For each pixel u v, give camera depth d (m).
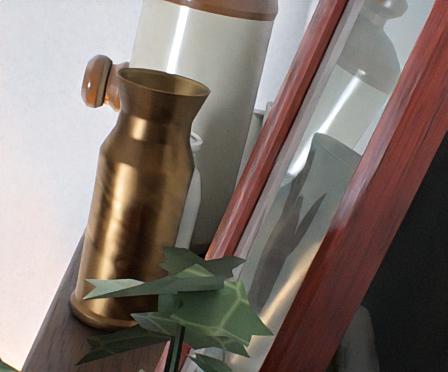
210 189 0.738
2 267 1.252
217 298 0.210
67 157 1.206
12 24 1.157
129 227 0.585
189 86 0.610
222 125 0.721
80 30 1.158
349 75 0.367
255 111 0.917
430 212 0.401
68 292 0.650
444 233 0.373
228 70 0.706
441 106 0.235
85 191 1.219
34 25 1.157
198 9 0.687
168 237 0.600
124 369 0.568
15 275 1.255
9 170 1.212
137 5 1.149
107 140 0.590
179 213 0.600
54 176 1.214
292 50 1.162
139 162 0.573
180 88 0.612
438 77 0.233
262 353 0.321
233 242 0.476
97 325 0.604
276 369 0.257
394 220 0.244
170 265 0.236
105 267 0.596
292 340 0.255
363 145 0.298
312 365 0.257
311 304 0.251
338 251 0.247
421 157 0.239
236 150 0.743
